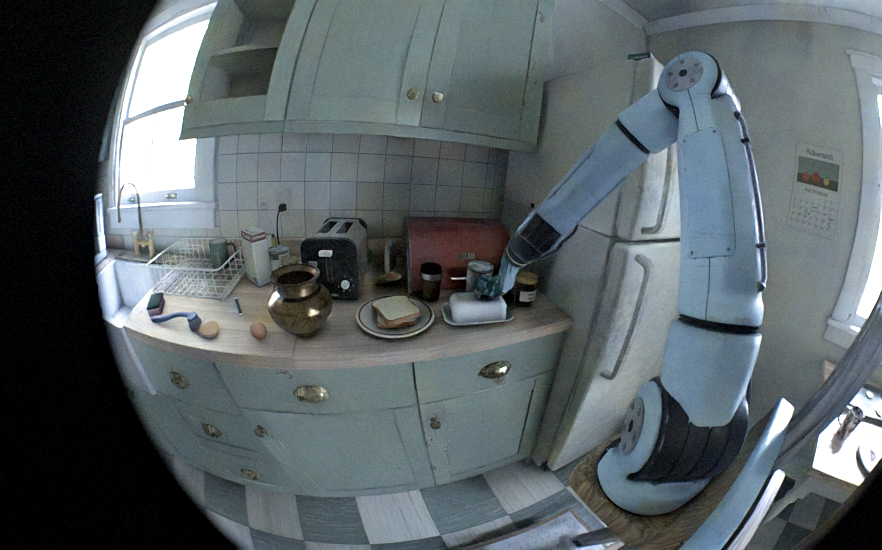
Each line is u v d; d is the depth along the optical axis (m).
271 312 0.371
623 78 0.624
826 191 0.690
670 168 0.568
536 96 0.862
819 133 0.685
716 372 0.174
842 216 0.615
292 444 0.387
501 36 0.745
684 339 0.210
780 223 0.930
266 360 0.336
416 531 0.497
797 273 0.835
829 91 0.571
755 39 0.869
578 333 0.783
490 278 0.704
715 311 0.195
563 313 0.788
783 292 0.894
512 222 1.128
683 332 0.214
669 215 0.710
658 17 1.323
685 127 0.266
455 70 0.709
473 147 1.124
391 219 1.015
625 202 0.646
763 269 0.185
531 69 0.824
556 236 0.510
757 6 0.741
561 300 0.857
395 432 0.567
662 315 0.865
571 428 0.785
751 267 0.191
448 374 0.605
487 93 0.781
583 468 0.245
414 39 0.610
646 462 0.171
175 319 0.213
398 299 0.655
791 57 0.712
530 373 0.761
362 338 0.511
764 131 0.966
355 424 0.489
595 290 0.731
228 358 0.274
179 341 0.180
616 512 0.173
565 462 0.879
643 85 0.573
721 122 0.234
